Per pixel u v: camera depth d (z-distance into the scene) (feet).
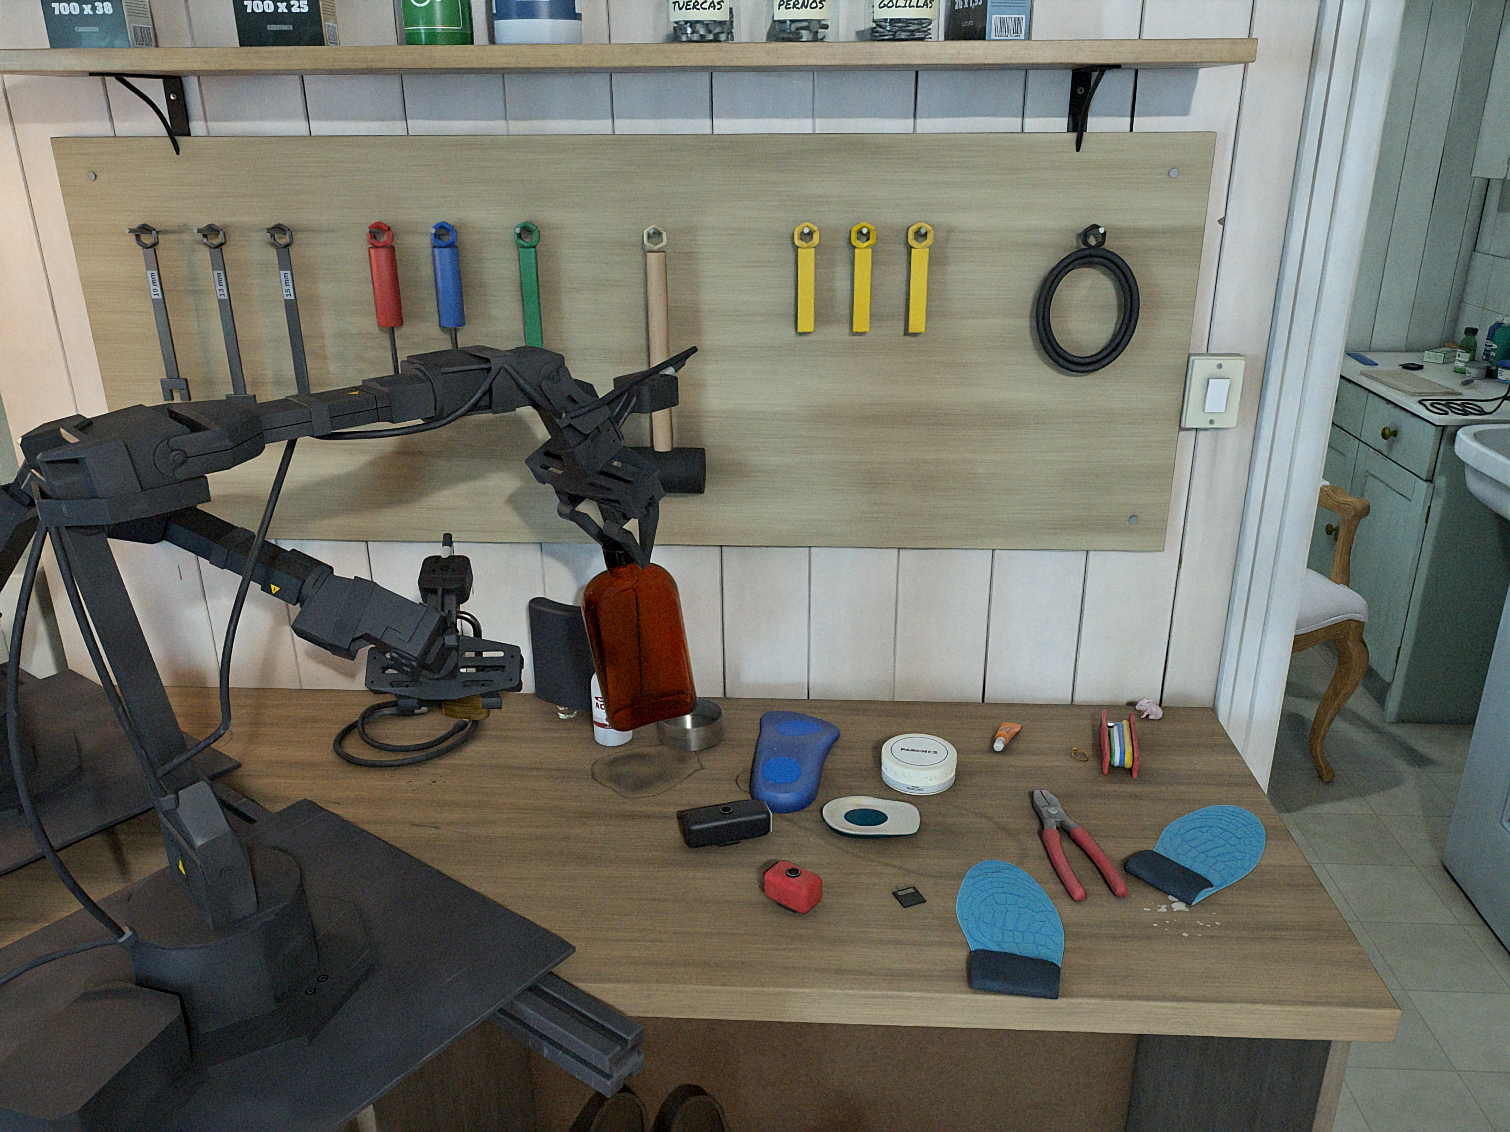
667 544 4.617
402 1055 2.803
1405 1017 7.035
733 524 4.570
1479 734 7.949
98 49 3.586
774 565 4.689
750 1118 5.648
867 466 4.456
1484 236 11.353
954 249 4.148
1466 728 10.297
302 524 4.668
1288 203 4.090
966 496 4.478
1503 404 9.775
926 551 4.632
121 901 3.357
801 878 3.508
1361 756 9.863
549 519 4.604
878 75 4.011
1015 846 3.846
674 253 4.205
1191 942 3.399
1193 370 4.220
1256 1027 3.186
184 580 4.854
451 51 3.533
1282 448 4.347
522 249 4.143
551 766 4.331
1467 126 11.126
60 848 3.864
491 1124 4.938
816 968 3.305
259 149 4.151
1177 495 4.494
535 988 3.069
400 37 4.047
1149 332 4.217
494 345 4.363
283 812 3.779
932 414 4.369
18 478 3.422
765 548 4.664
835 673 4.849
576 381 3.318
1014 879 3.674
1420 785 9.437
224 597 4.872
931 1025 3.243
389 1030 2.880
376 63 3.557
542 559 4.741
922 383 4.329
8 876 3.723
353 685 4.992
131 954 2.831
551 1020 2.936
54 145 4.184
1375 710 10.612
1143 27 3.914
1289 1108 3.621
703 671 4.879
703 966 3.315
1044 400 4.327
